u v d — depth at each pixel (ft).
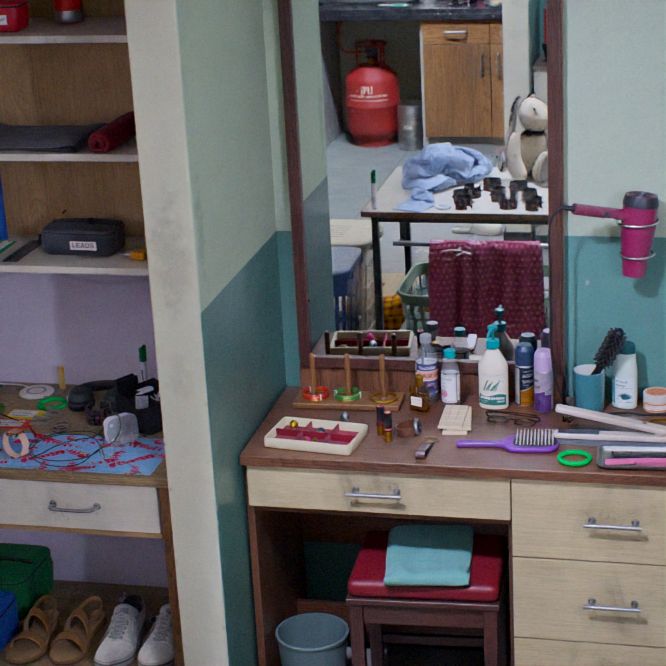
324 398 13.731
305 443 12.842
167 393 12.193
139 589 15.098
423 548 13.249
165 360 12.107
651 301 13.282
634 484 12.202
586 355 13.557
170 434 12.301
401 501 12.735
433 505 12.685
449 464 12.517
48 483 12.993
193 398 12.158
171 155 11.566
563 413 12.751
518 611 12.821
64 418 13.929
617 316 13.387
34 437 13.566
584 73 12.803
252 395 13.263
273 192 13.685
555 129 12.841
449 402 13.474
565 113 12.938
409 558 13.097
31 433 13.652
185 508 12.482
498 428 13.110
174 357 12.082
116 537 15.157
